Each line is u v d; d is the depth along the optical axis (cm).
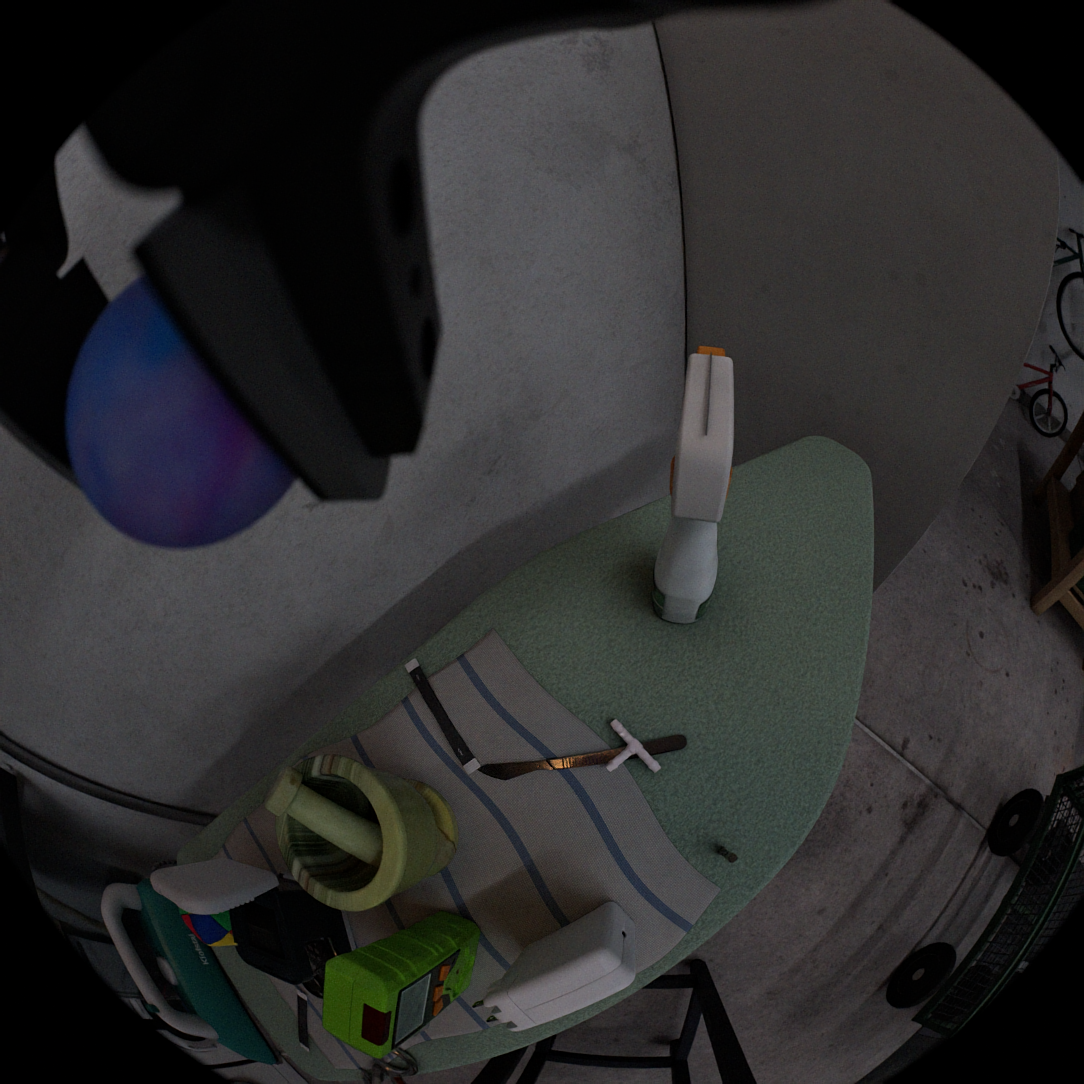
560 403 45.1
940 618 94.4
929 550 110.0
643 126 25.8
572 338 40.3
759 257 34.8
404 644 49.9
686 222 38.1
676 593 25.6
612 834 21.2
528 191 25.9
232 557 27.0
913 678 87.2
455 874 20.5
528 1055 38.3
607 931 12.9
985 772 57.0
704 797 21.5
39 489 9.5
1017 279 10.8
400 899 19.2
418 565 44.2
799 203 25.6
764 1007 38.5
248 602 30.1
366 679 48.2
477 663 30.5
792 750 21.8
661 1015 45.5
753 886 16.7
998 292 13.8
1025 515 100.6
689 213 36.6
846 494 33.2
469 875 20.4
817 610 27.4
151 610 21.9
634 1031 42.6
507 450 43.9
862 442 40.4
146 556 20.1
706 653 27.6
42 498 10.0
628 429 57.5
